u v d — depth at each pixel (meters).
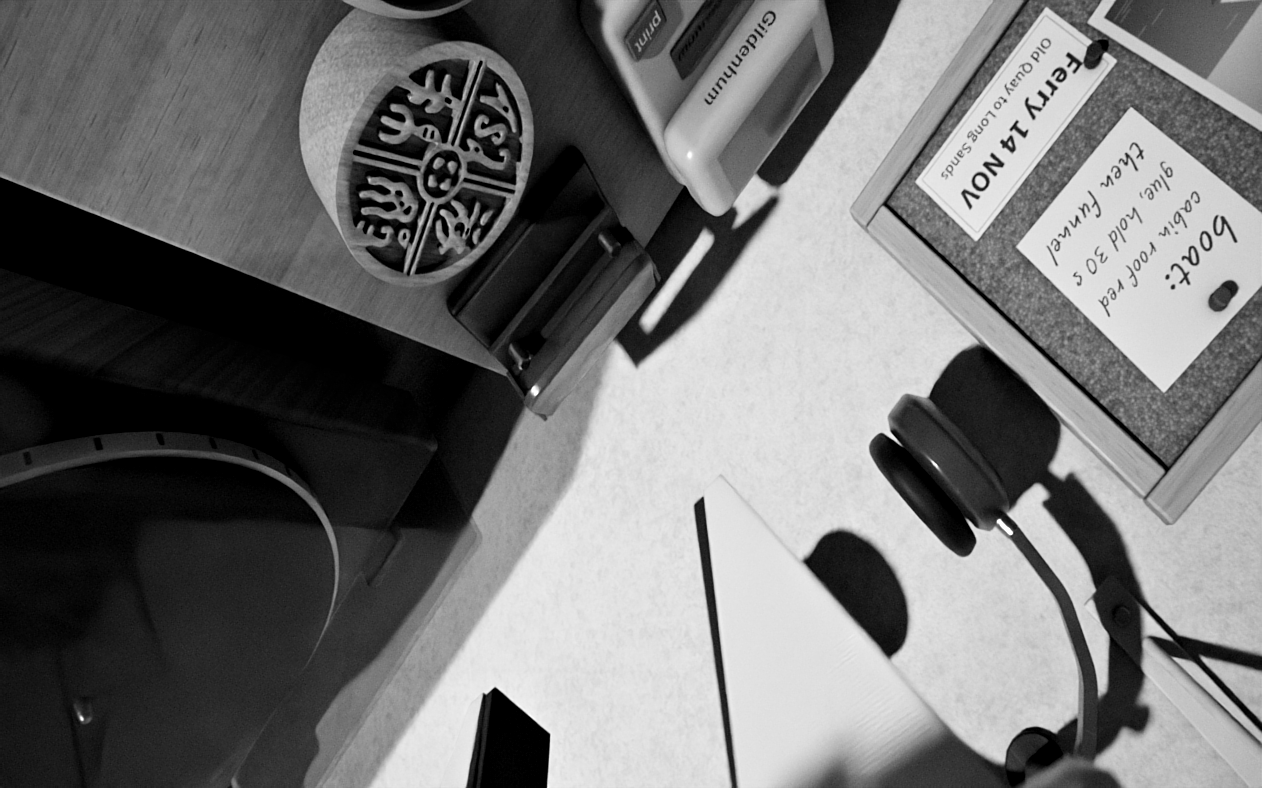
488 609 0.593
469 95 0.319
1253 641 0.367
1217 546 0.378
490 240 0.372
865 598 0.457
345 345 0.507
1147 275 0.398
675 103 0.425
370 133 0.300
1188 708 0.370
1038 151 0.433
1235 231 0.382
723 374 0.523
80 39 0.249
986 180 0.444
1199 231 0.390
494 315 0.444
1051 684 0.404
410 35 0.294
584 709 0.539
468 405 0.633
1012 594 0.419
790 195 0.517
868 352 0.477
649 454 0.543
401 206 0.325
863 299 0.483
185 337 0.391
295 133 0.317
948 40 0.479
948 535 0.363
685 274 0.549
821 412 0.486
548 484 0.582
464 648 0.599
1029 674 0.410
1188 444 0.381
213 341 0.407
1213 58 0.397
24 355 0.306
